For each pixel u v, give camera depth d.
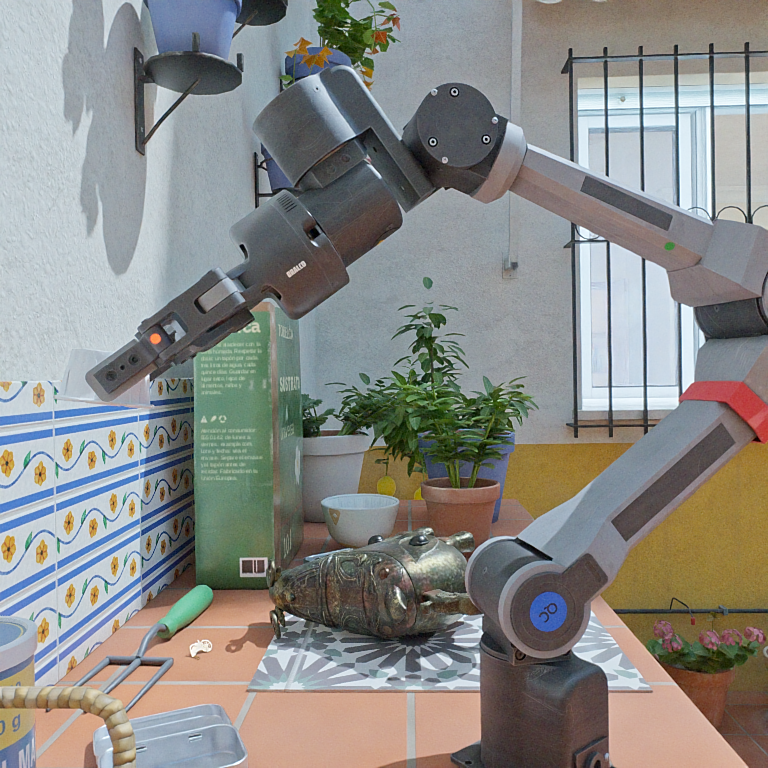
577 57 2.378
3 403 0.559
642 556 2.495
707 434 0.493
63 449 0.655
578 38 2.492
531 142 2.501
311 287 0.440
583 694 0.447
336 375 2.534
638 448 0.518
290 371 1.051
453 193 2.513
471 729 0.544
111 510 0.758
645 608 2.496
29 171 0.629
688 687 2.173
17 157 0.610
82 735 0.544
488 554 0.511
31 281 0.630
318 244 0.430
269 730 0.547
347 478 1.319
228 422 0.907
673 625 2.492
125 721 0.311
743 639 2.124
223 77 0.888
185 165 1.076
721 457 0.495
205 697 0.605
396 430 1.853
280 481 0.950
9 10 0.601
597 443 2.499
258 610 0.828
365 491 2.532
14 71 0.608
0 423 0.555
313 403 1.208
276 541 0.920
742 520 2.480
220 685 0.628
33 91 0.638
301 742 0.528
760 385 0.494
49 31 0.669
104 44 0.791
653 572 2.494
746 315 0.506
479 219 2.510
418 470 1.865
